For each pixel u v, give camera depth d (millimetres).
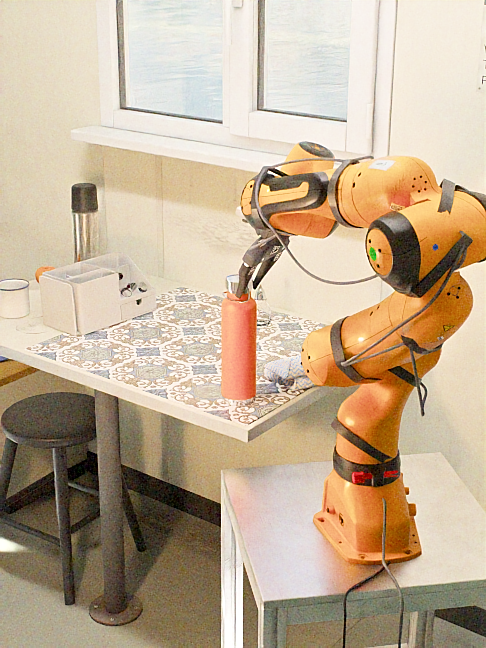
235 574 2182
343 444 1876
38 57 3065
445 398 2560
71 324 2580
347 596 1748
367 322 1723
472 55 2270
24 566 2962
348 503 1861
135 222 3020
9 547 3050
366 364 1744
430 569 1809
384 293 2579
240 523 1942
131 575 2925
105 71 2914
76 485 3064
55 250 3261
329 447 2825
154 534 3119
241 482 2082
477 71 2274
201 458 3134
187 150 2701
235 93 2642
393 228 1503
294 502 2013
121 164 2988
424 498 2030
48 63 3048
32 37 3057
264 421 2167
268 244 2043
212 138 2755
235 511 1981
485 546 1877
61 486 2749
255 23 2577
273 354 2487
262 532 1914
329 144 2518
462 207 1544
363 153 2469
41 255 3308
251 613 2769
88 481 3408
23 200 3285
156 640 2664
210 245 2874
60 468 2742
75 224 2939
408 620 2746
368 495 1854
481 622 2677
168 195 2914
